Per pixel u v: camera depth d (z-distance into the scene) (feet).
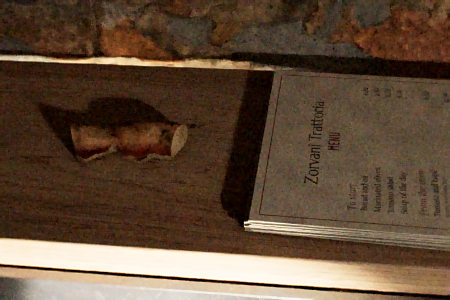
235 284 3.474
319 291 3.218
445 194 2.005
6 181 2.172
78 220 2.041
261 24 2.640
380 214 1.955
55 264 2.031
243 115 2.375
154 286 3.268
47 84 2.541
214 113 2.388
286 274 1.947
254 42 2.680
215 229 1.999
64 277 3.323
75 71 2.596
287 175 2.082
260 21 2.635
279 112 2.303
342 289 3.399
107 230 2.009
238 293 3.225
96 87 2.518
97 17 2.674
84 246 1.974
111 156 2.242
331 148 2.165
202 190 2.117
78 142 2.224
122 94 2.483
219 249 1.944
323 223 1.937
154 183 2.145
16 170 2.207
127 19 2.655
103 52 2.781
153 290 3.269
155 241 1.973
